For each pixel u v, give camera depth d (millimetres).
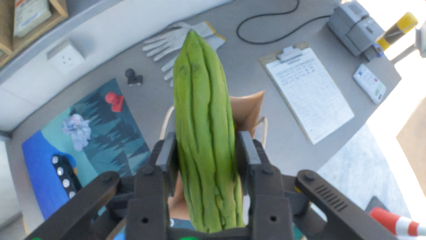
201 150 97
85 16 239
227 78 585
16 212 1018
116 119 531
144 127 530
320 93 586
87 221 56
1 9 184
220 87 98
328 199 64
